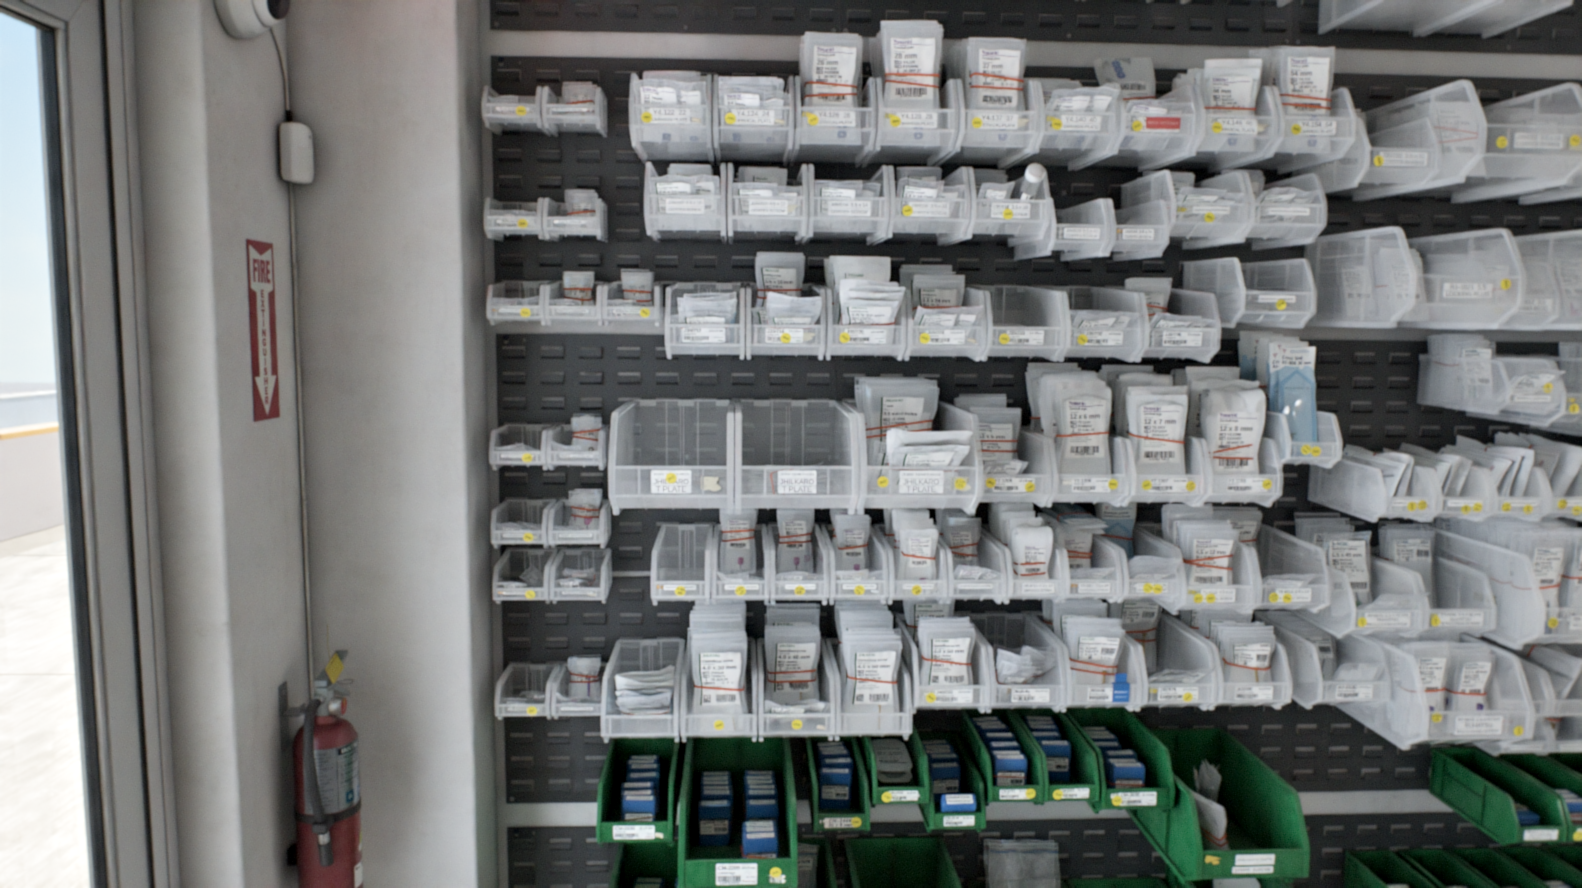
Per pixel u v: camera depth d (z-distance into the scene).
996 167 2.165
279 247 1.888
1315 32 2.164
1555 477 2.075
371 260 1.958
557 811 2.269
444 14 1.918
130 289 1.606
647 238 2.148
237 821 1.740
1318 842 2.352
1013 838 2.317
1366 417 2.256
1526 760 2.324
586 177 2.135
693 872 1.901
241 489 1.746
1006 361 2.207
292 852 1.920
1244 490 1.975
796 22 2.118
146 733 1.652
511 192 2.126
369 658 2.034
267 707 1.843
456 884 2.089
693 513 2.211
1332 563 2.146
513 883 2.276
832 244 2.166
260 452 1.816
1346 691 2.026
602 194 2.135
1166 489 1.968
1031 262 2.189
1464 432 2.260
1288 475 2.266
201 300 1.651
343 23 1.912
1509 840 2.098
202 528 1.687
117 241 1.573
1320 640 2.170
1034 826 2.317
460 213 1.960
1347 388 2.247
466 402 2.004
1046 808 2.319
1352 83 2.181
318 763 1.865
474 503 2.067
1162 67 2.165
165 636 1.702
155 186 1.630
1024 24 2.138
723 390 2.187
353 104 1.927
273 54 1.858
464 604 2.032
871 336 1.920
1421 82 2.187
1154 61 2.163
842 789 2.110
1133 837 2.320
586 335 2.163
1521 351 2.256
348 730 1.907
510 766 2.249
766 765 2.260
